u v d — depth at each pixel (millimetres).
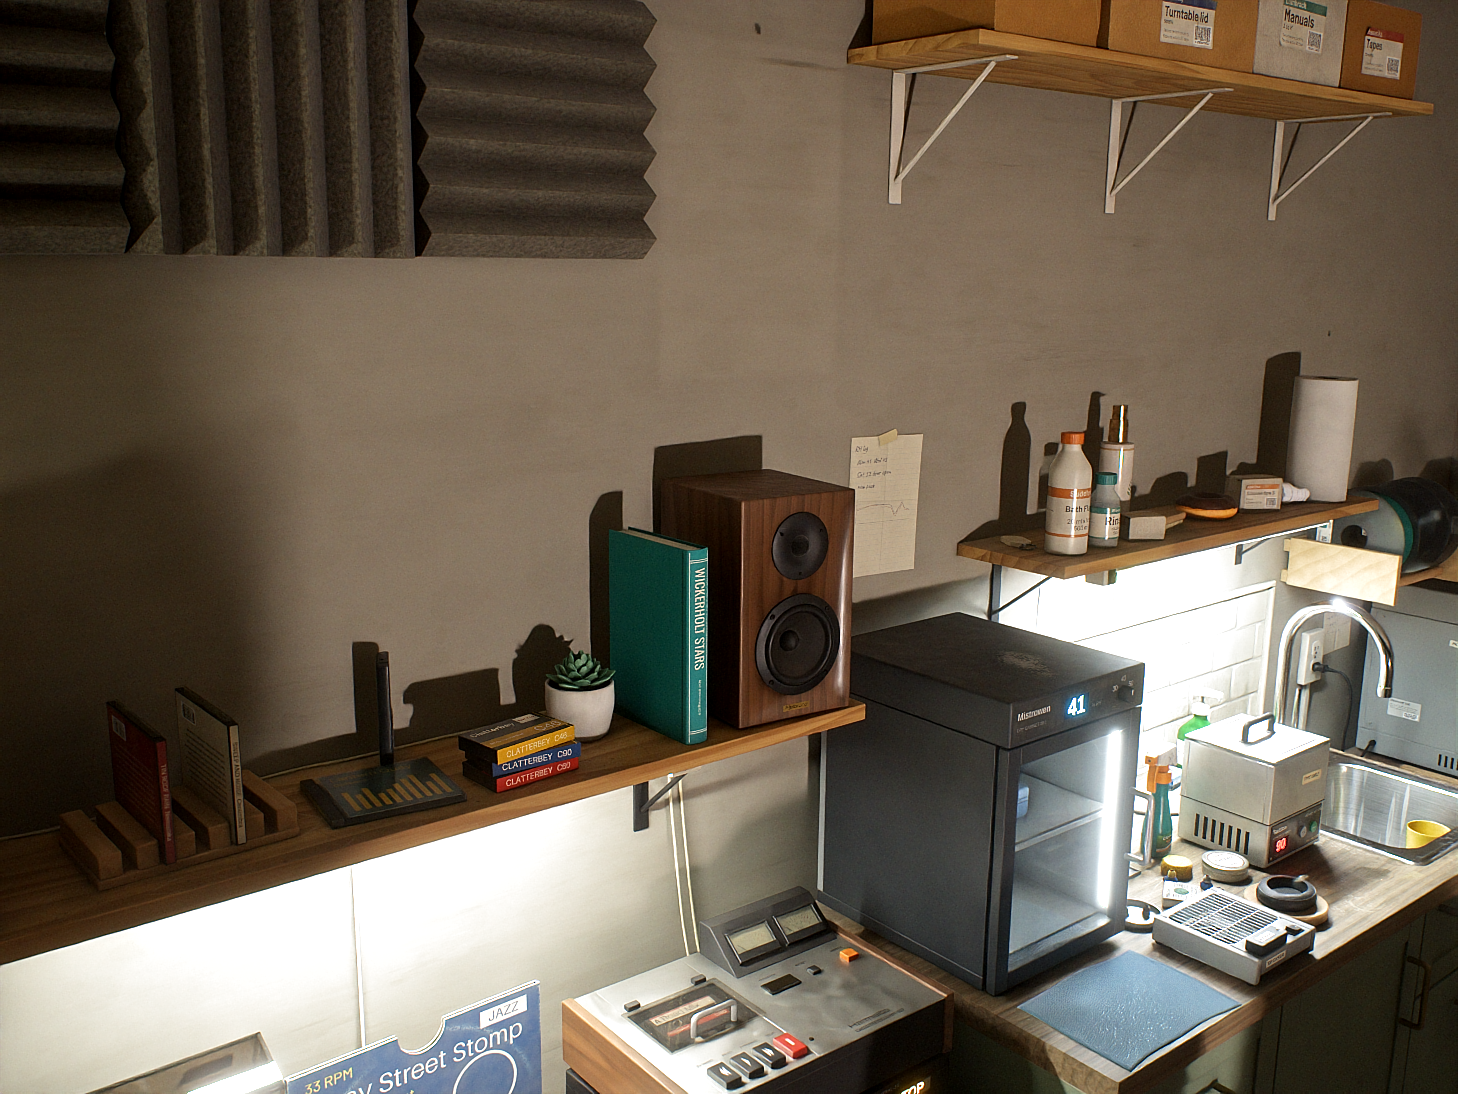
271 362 1402
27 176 1199
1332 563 2711
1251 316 2563
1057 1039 1692
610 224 1602
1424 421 3098
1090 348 2268
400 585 1539
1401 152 2816
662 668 1596
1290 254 2612
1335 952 1921
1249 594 2726
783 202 1796
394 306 1477
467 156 1471
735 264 1763
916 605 2103
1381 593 2640
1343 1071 2072
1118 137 2211
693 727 1577
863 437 1964
